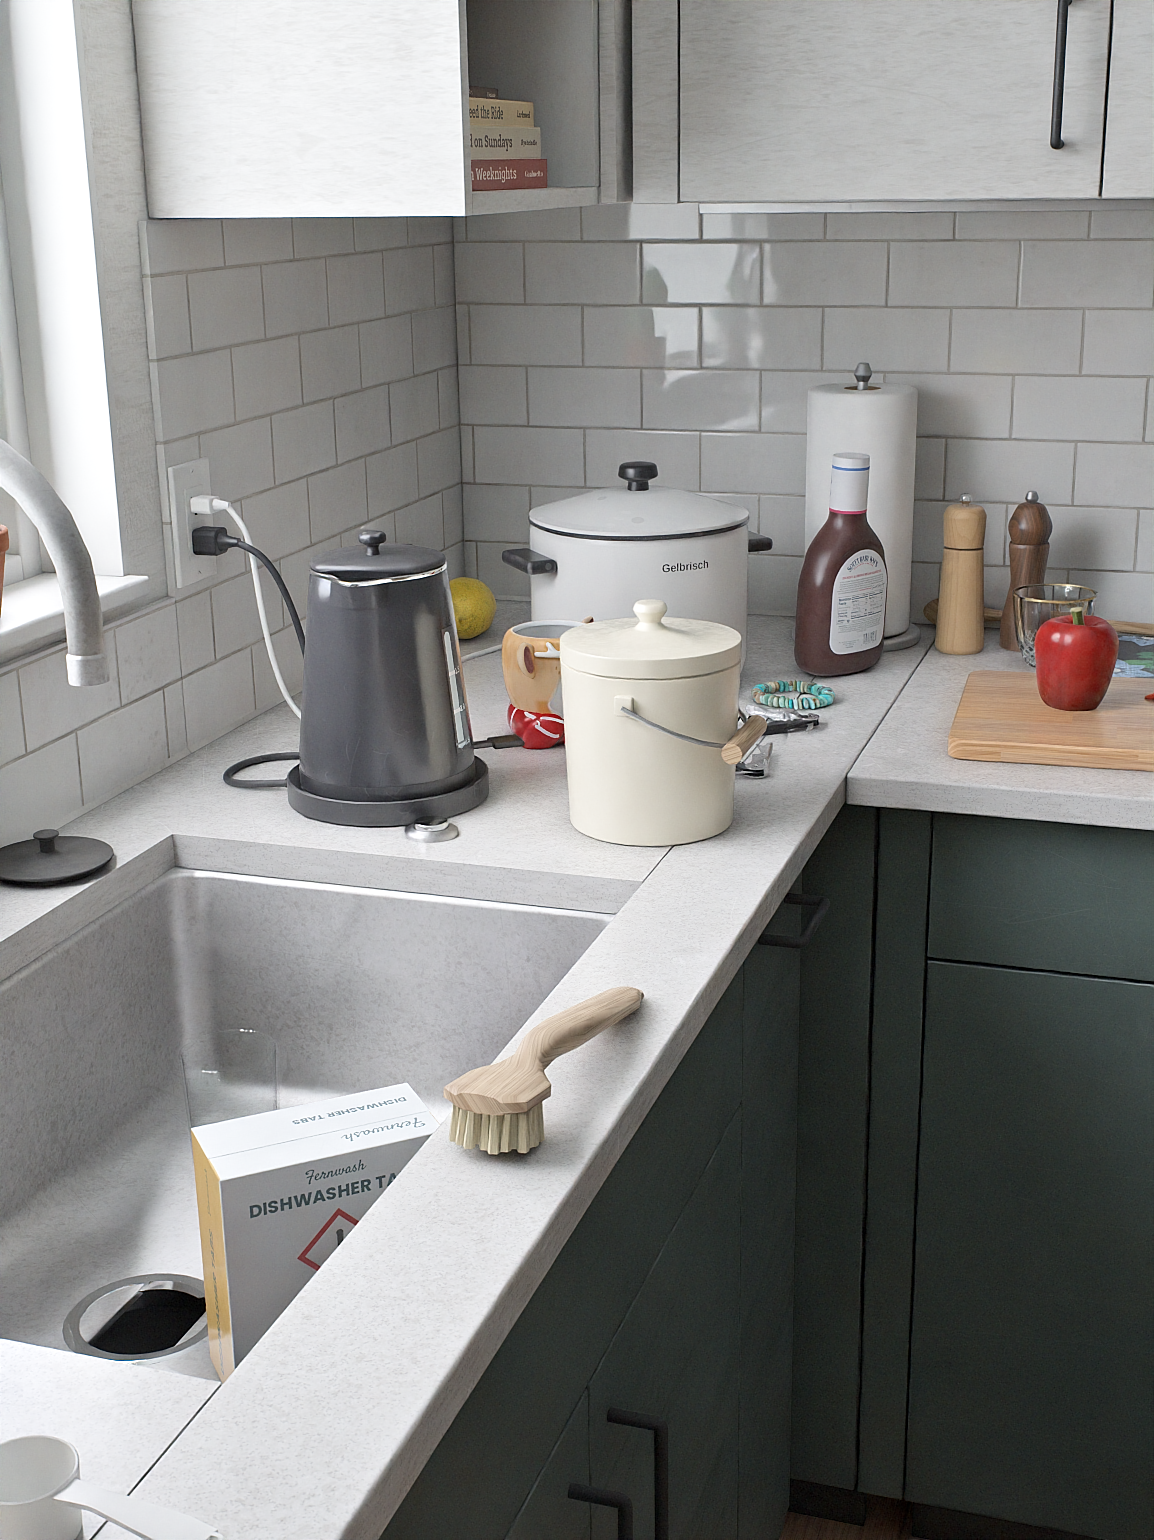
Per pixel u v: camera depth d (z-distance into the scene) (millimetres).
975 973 1845
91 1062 1559
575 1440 1249
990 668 2150
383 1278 992
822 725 1945
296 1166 1221
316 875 1626
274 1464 851
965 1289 1948
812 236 2269
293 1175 1222
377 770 1662
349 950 1633
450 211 1663
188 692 1878
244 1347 1242
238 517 1840
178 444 1822
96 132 1667
